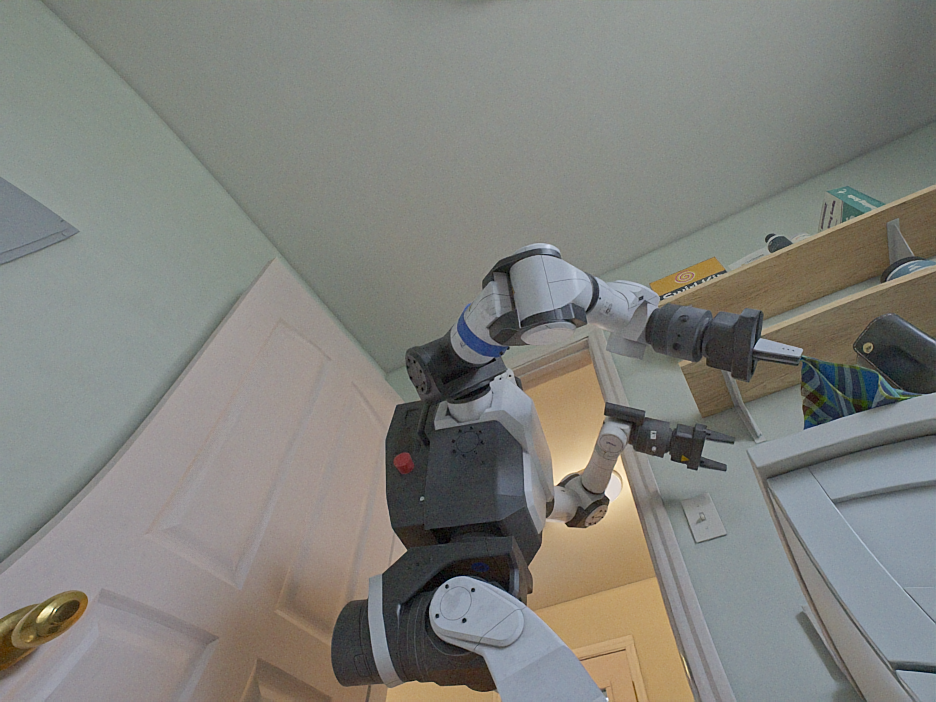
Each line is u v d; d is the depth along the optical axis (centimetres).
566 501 127.8
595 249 212.9
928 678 43.2
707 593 107.7
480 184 196.1
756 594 103.4
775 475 58.0
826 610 62.5
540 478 95.1
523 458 89.7
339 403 167.1
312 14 164.0
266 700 105.6
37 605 79.7
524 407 95.0
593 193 199.1
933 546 48.4
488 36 168.1
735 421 134.9
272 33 166.9
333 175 193.2
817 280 148.1
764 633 98.5
